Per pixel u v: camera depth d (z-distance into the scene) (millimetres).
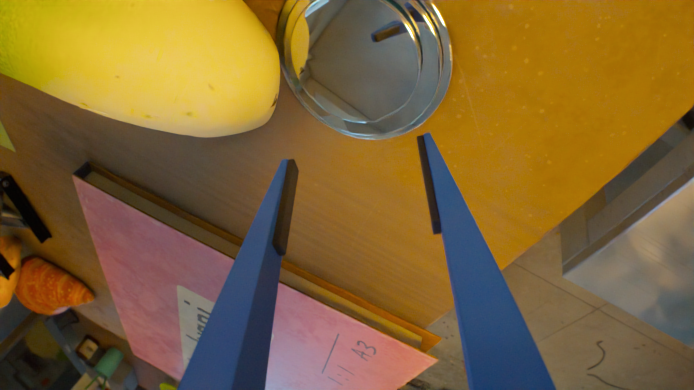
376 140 190
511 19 136
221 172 245
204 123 146
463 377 2067
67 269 476
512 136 165
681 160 318
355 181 212
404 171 196
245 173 238
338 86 163
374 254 247
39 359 752
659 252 349
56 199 355
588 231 407
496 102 158
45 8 113
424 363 279
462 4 138
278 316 307
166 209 292
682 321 392
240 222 273
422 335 286
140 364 1146
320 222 244
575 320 1494
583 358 1631
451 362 2004
